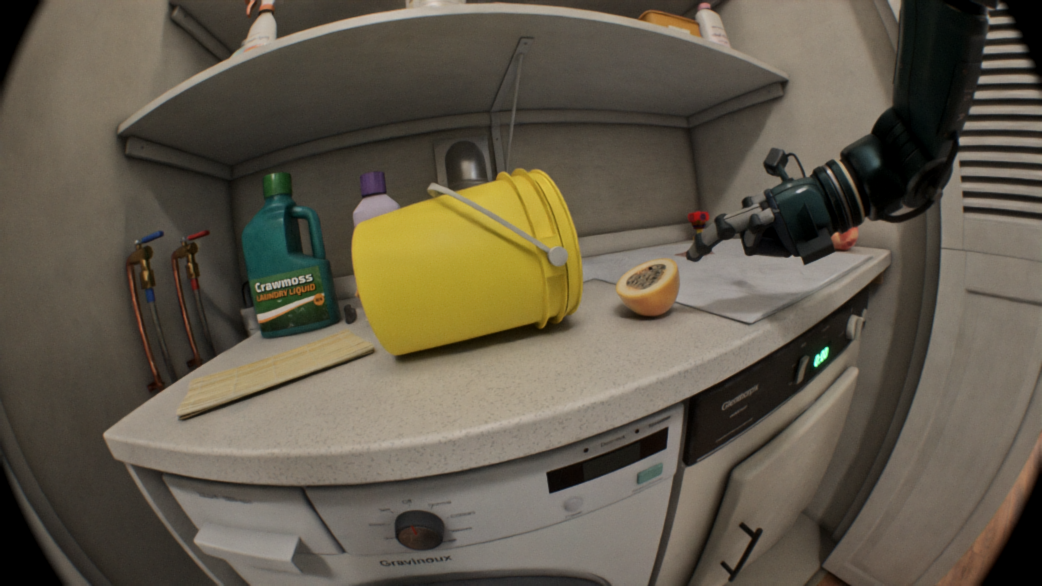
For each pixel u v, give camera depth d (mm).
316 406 213
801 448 324
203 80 261
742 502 293
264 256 417
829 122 470
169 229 399
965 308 151
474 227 269
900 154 104
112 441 91
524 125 850
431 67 503
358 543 203
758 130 702
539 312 307
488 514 229
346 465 161
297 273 443
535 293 286
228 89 321
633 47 493
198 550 137
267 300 425
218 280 581
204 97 300
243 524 170
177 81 347
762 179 738
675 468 278
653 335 281
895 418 327
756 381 293
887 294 395
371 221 284
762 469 291
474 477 221
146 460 109
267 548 159
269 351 365
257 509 175
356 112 615
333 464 158
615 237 937
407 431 180
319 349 335
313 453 155
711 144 905
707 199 988
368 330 434
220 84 296
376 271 251
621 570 301
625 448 252
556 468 238
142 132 256
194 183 485
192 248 408
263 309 424
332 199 748
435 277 259
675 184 995
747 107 712
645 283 322
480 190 299
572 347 288
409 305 258
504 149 846
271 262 423
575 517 260
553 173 888
